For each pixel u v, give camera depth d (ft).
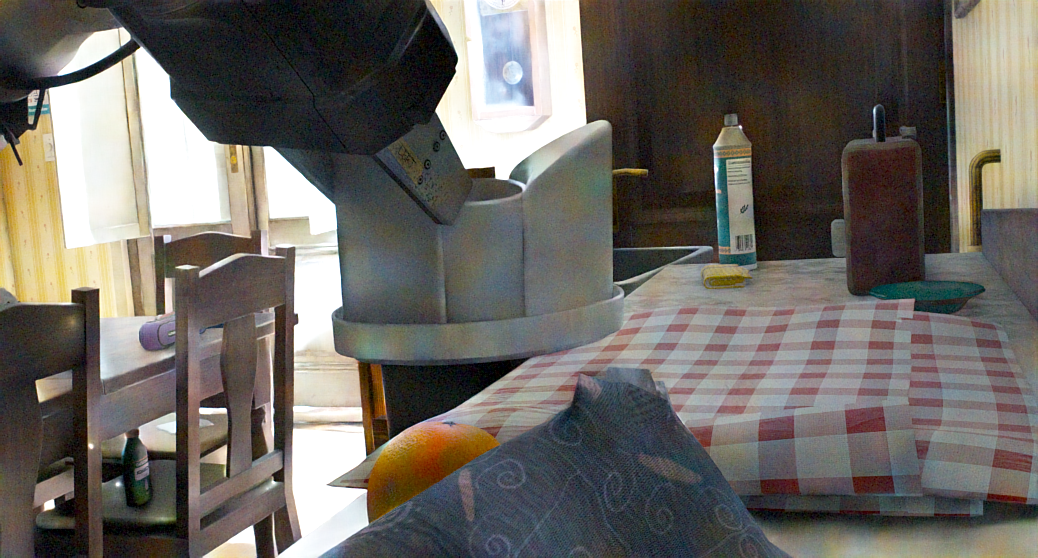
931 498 1.867
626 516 0.866
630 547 0.861
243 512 7.282
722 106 9.223
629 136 9.465
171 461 8.184
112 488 7.598
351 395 15.727
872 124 8.890
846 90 8.919
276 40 1.062
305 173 1.382
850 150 4.024
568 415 0.893
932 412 2.310
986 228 4.711
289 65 1.090
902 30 8.717
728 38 9.145
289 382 7.694
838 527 1.805
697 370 2.881
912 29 8.711
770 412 2.034
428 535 0.837
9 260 17.224
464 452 1.615
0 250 17.053
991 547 1.668
